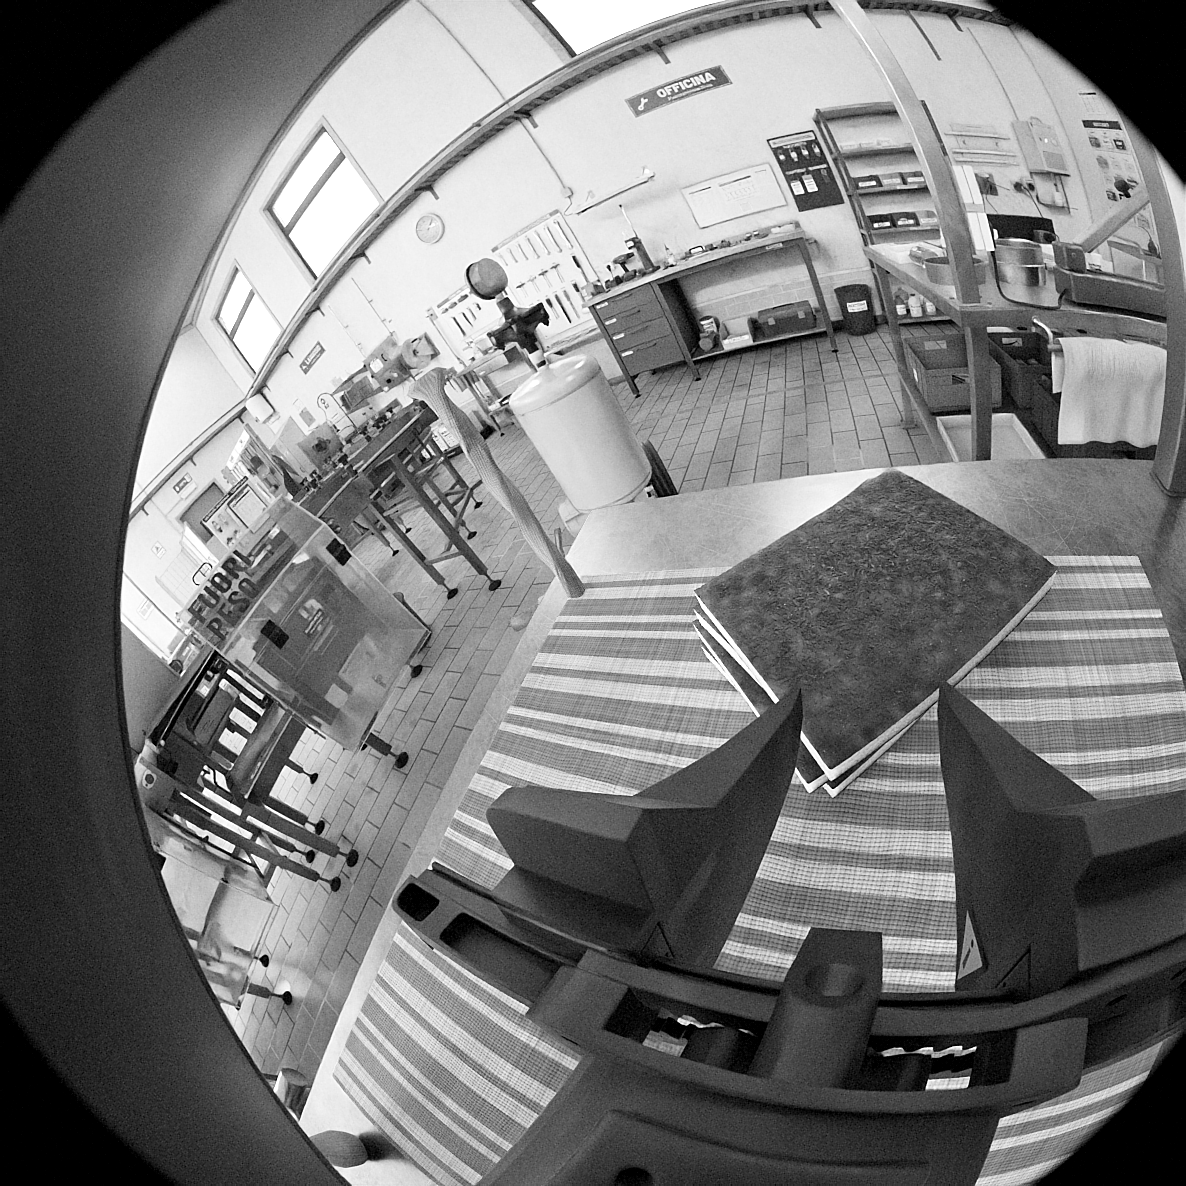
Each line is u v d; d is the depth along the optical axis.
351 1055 0.127
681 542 0.299
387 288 3.586
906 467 0.243
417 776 1.573
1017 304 0.410
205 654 1.095
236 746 2.734
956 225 0.367
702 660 0.223
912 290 2.193
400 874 1.271
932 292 0.583
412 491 1.847
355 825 1.532
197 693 1.308
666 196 2.343
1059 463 0.174
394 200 2.701
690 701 0.210
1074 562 0.137
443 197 2.657
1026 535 0.165
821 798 0.149
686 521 0.313
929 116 0.864
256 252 3.232
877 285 2.289
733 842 0.076
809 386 2.249
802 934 0.117
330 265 3.320
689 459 2.242
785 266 2.510
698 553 0.283
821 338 2.718
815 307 2.677
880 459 1.561
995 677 0.137
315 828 1.590
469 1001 0.142
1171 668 0.075
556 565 0.283
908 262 0.778
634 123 1.866
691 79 1.429
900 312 2.181
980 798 0.056
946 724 0.079
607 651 0.259
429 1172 0.067
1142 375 0.260
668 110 1.711
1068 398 0.410
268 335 4.492
